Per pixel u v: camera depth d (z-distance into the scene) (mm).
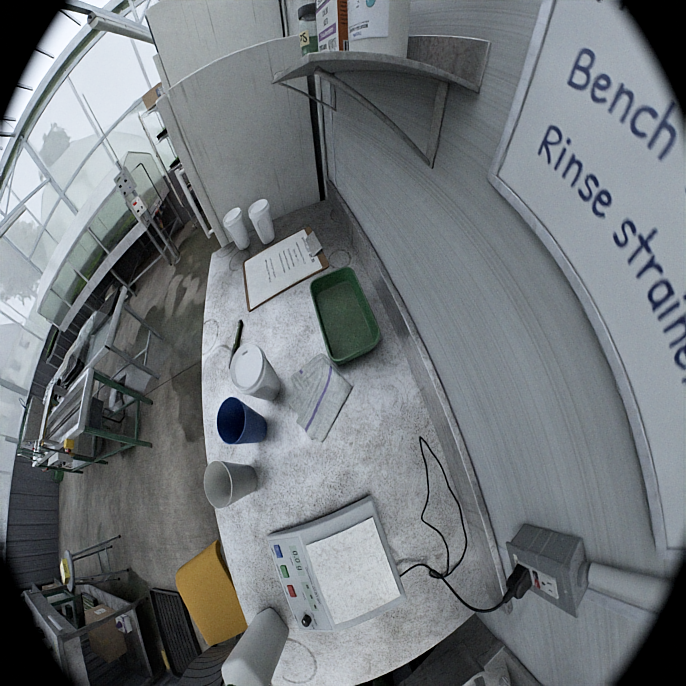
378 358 480
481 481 273
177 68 336
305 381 449
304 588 239
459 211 204
